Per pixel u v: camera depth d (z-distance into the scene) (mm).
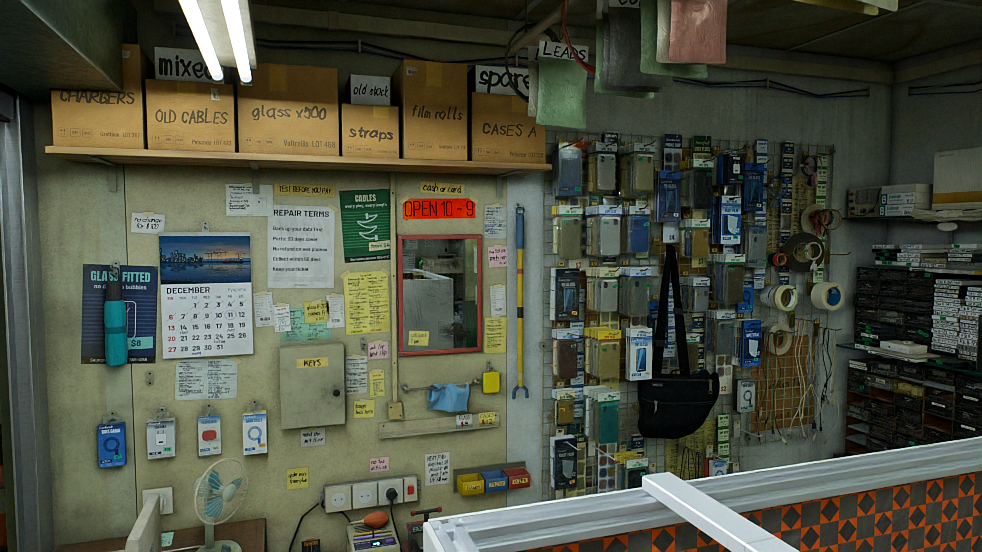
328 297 2079
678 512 627
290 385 1995
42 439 1801
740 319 2559
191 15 1116
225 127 1747
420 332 2178
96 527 1909
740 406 2541
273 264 2020
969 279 2424
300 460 2086
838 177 2726
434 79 1921
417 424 2200
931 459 791
